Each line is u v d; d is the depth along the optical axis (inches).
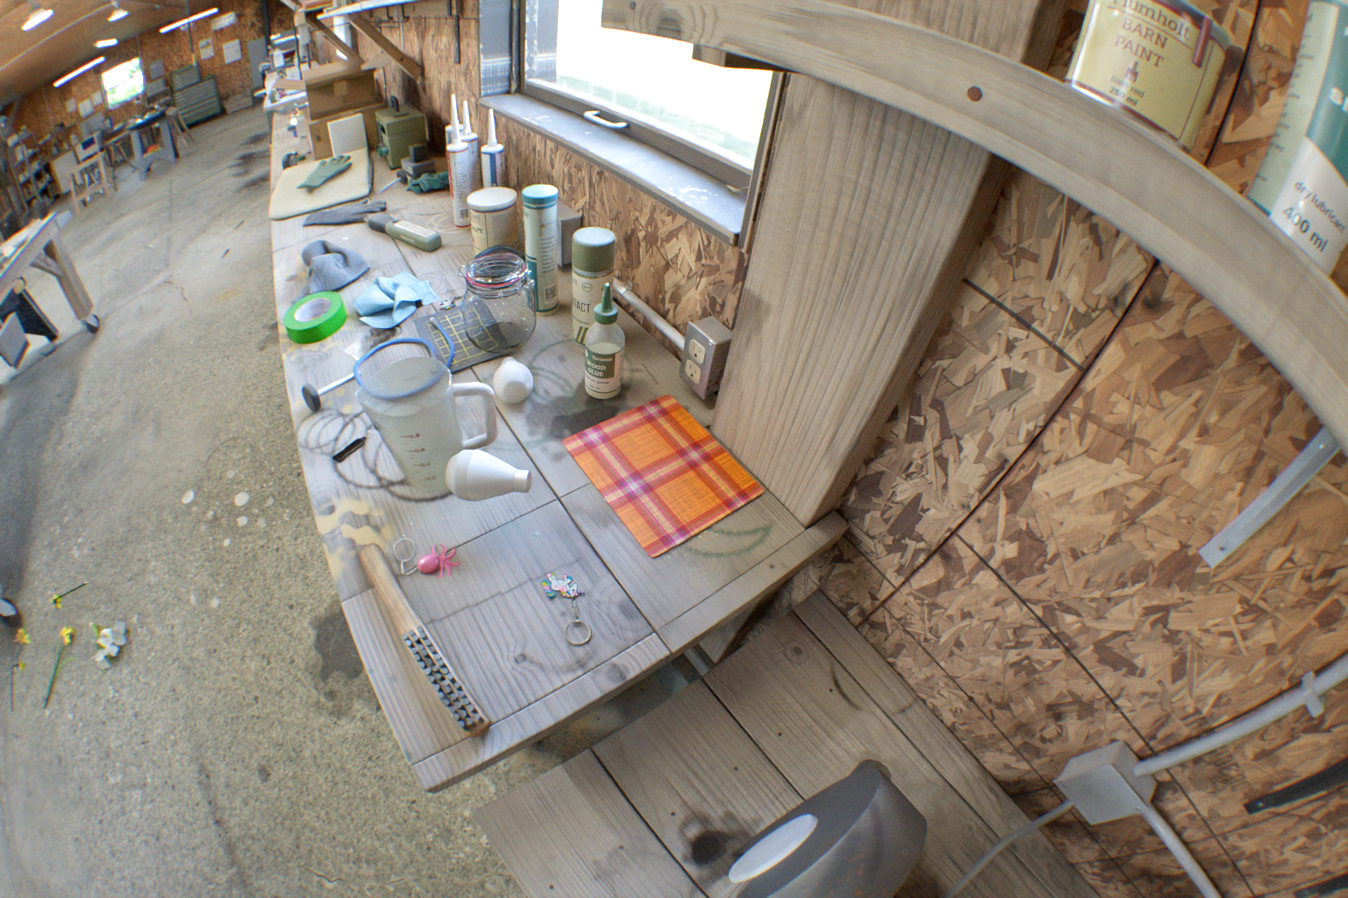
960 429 19.05
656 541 24.96
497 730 18.25
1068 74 6.30
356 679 50.03
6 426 60.71
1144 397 11.95
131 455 64.24
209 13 204.74
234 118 251.24
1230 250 3.37
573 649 21.05
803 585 32.86
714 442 29.60
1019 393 16.19
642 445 28.95
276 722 44.14
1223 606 10.25
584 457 28.00
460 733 17.92
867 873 10.42
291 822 36.79
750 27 7.91
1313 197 3.13
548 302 35.63
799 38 7.27
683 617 22.56
